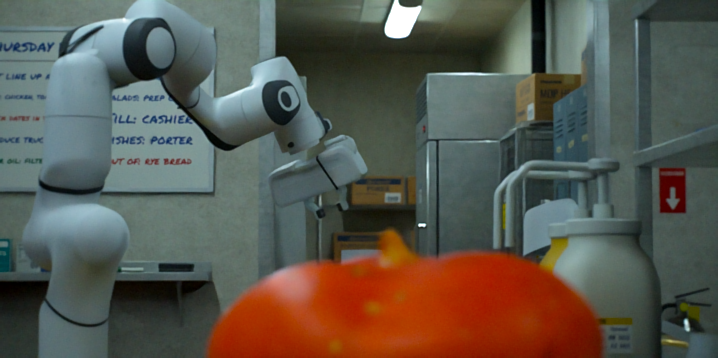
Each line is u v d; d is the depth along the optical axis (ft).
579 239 7.424
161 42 8.337
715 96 19.123
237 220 18.841
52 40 18.871
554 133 22.644
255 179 18.879
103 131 8.222
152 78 8.405
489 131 25.036
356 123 40.450
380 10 33.917
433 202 24.942
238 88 18.941
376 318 2.919
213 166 18.822
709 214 19.030
